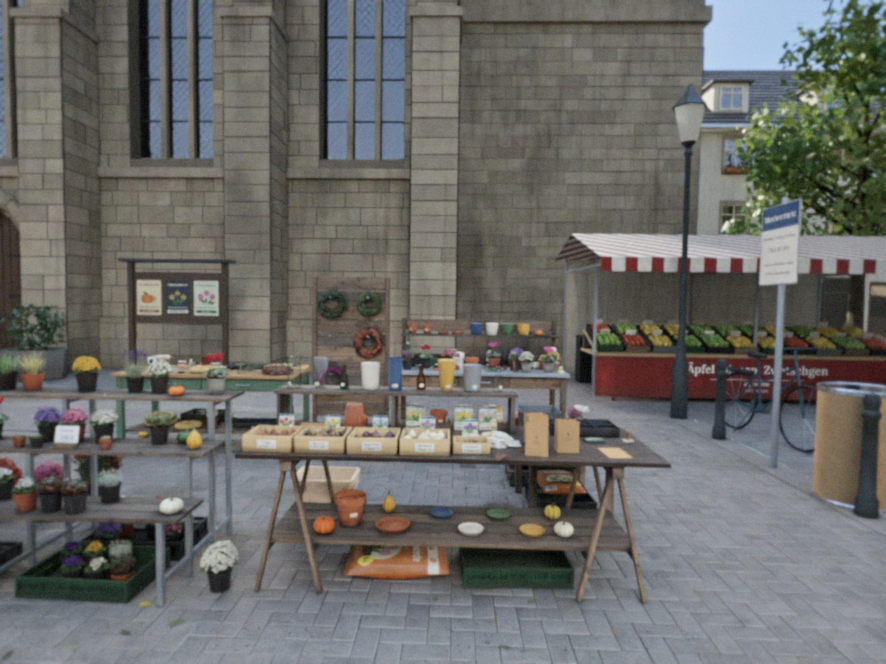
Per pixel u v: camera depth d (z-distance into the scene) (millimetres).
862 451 4113
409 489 4566
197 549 3173
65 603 2810
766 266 5421
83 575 2959
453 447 2882
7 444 3182
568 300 11184
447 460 2797
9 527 3718
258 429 3081
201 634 2565
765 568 3281
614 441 3188
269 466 5140
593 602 2886
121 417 5462
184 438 3207
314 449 2864
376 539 2975
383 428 3077
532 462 2784
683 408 7468
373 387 3418
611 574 3184
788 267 5064
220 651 2446
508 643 2529
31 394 3387
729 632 2641
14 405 7818
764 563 3345
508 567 3227
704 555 3439
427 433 3009
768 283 5383
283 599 2878
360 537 2997
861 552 3512
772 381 8646
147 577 3002
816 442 4550
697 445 6108
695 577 3161
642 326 9367
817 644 2552
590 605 2857
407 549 3209
